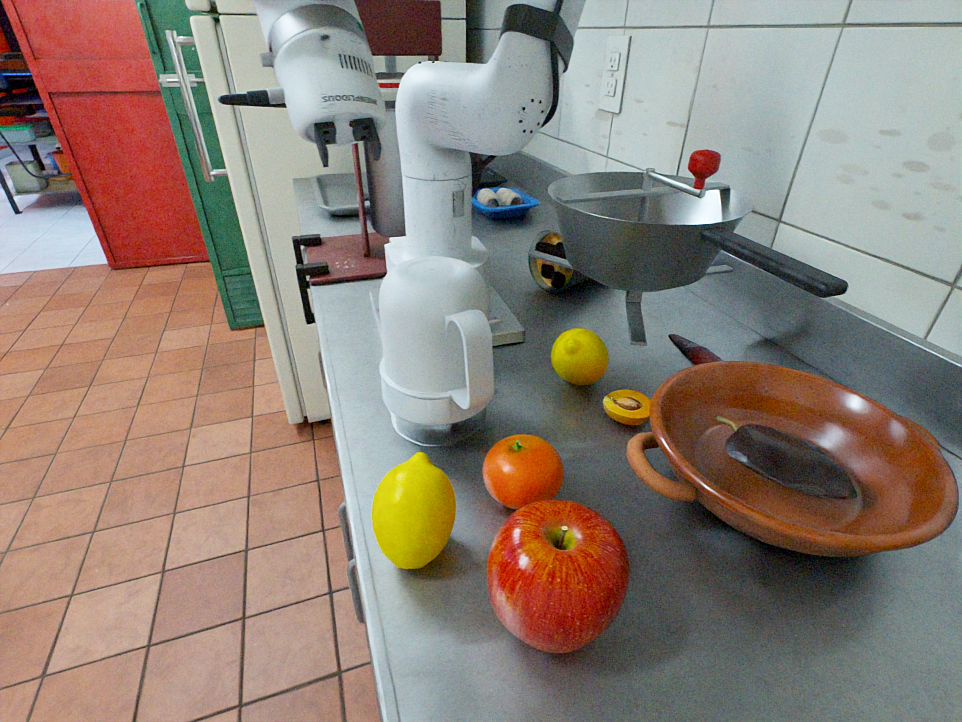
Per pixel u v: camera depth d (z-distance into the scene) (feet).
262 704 3.575
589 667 1.031
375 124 1.356
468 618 1.114
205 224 7.107
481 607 1.136
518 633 0.992
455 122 1.607
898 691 0.999
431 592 1.165
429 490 1.149
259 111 4.247
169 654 3.857
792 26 1.896
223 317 8.393
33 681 3.687
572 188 2.083
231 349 7.556
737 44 2.126
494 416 1.704
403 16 2.266
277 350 5.375
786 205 2.038
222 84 4.072
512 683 1.004
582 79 3.247
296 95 1.250
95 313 8.464
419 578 1.195
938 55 1.490
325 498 5.161
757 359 2.024
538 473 1.272
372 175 2.628
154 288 9.311
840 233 1.852
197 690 3.647
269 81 4.165
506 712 0.961
